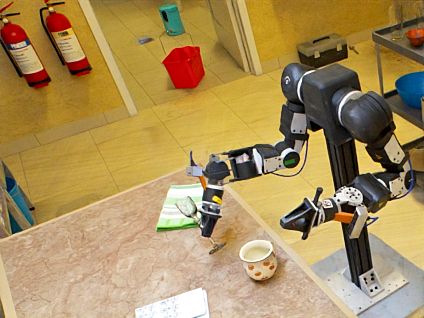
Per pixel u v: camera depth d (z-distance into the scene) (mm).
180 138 3856
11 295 1534
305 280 1470
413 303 1792
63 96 3872
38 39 3607
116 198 1869
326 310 1378
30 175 3649
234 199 1798
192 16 6041
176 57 4606
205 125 3974
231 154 1537
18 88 3696
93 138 3980
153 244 1653
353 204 1293
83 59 3682
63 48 3582
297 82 1431
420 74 2912
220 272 1527
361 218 1266
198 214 1721
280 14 4407
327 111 1341
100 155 3771
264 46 4480
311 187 3227
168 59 4464
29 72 3544
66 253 1659
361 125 1258
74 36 3591
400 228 2857
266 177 3358
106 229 1735
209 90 4449
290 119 1508
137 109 4296
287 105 1508
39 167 3722
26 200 3262
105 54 3865
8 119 3763
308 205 1217
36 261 1642
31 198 3424
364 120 1255
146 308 1422
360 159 3417
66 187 3486
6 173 3122
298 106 1497
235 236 1646
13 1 3426
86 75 3879
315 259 2730
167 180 1929
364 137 1283
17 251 1689
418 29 2569
